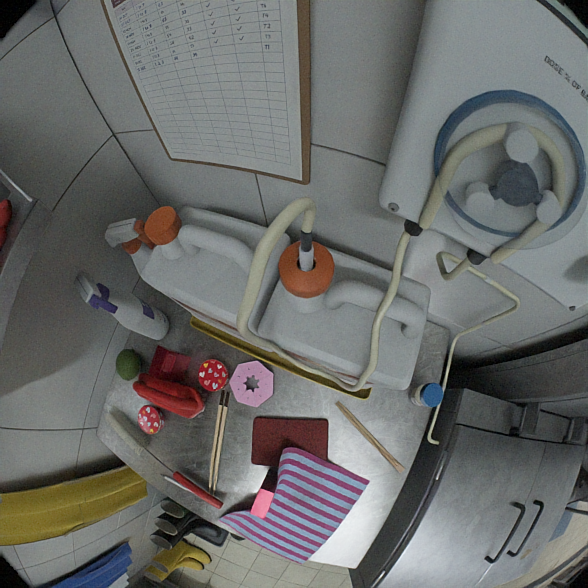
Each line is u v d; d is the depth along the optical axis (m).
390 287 0.205
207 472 0.401
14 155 0.120
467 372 0.603
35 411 0.245
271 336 0.263
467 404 0.384
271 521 0.362
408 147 0.103
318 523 0.358
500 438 0.336
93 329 0.409
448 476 0.324
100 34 0.095
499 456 0.322
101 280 0.403
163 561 0.631
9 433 0.159
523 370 0.365
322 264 0.214
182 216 0.321
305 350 0.257
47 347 0.285
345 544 0.336
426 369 0.461
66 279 0.311
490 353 0.512
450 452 0.347
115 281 0.445
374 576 0.270
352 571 0.347
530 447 0.313
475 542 0.247
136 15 0.078
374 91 0.152
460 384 0.616
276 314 0.268
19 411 0.200
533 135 0.052
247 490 0.389
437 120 0.081
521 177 0.070
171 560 0.677
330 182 0.278
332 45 0.124
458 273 0.189
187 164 0.335
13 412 0.183
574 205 0.062
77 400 0.375
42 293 0.260
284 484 0.392
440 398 0.371
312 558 0.324
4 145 0.092
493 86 0.050
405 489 0.412
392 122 0.173
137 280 0.517
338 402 0.445
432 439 0.400
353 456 0.410
